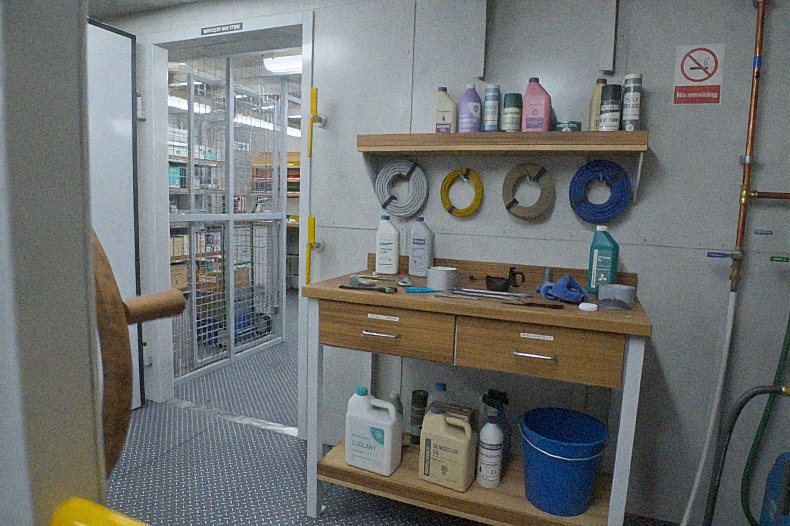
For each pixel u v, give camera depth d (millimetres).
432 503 1581
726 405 1685
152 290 2629
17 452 300
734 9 1554
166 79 2563
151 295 525
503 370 1437
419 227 1916
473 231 1956
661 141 1679
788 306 1586
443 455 1667
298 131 5670
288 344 3923
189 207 3108
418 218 1923
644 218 1725
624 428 1338
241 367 3342
